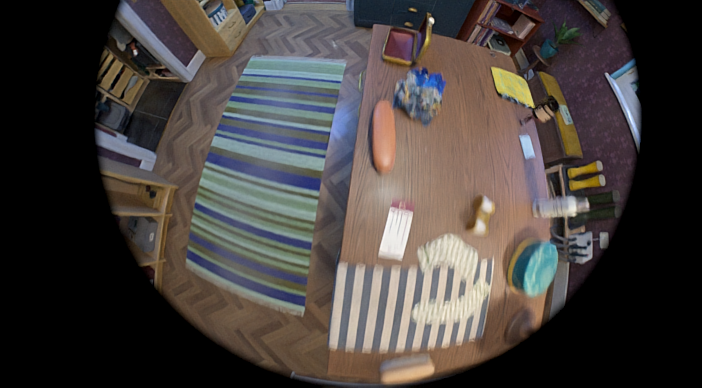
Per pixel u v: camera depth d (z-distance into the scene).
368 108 0.510
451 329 0.244
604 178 0.695
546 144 1.223
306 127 1.416
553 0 1.262
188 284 0.699
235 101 1.478
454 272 0.321
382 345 0.228
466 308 0.268
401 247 0.354
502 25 1.555
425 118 0.492
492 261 0.327
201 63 1.686
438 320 0.257
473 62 0.633
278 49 1.797
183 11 1.074
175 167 1.131
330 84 1.611
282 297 0.821
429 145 0.472
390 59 0.571
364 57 1.787
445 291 0.298
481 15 1.472
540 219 0.373
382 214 0.389
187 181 1.100
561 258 0.698
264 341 0.611
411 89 0.522
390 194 0.411
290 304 0.803
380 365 0.196
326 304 0.838
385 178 0.428
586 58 0.972
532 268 0.258
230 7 1.537
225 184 1.145
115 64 0.944
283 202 1.147
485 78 0.600
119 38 0.731
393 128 0.436
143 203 0.787
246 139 1.329
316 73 1.659
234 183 1.159
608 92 0.760
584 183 0.829
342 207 1.174
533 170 0.447
